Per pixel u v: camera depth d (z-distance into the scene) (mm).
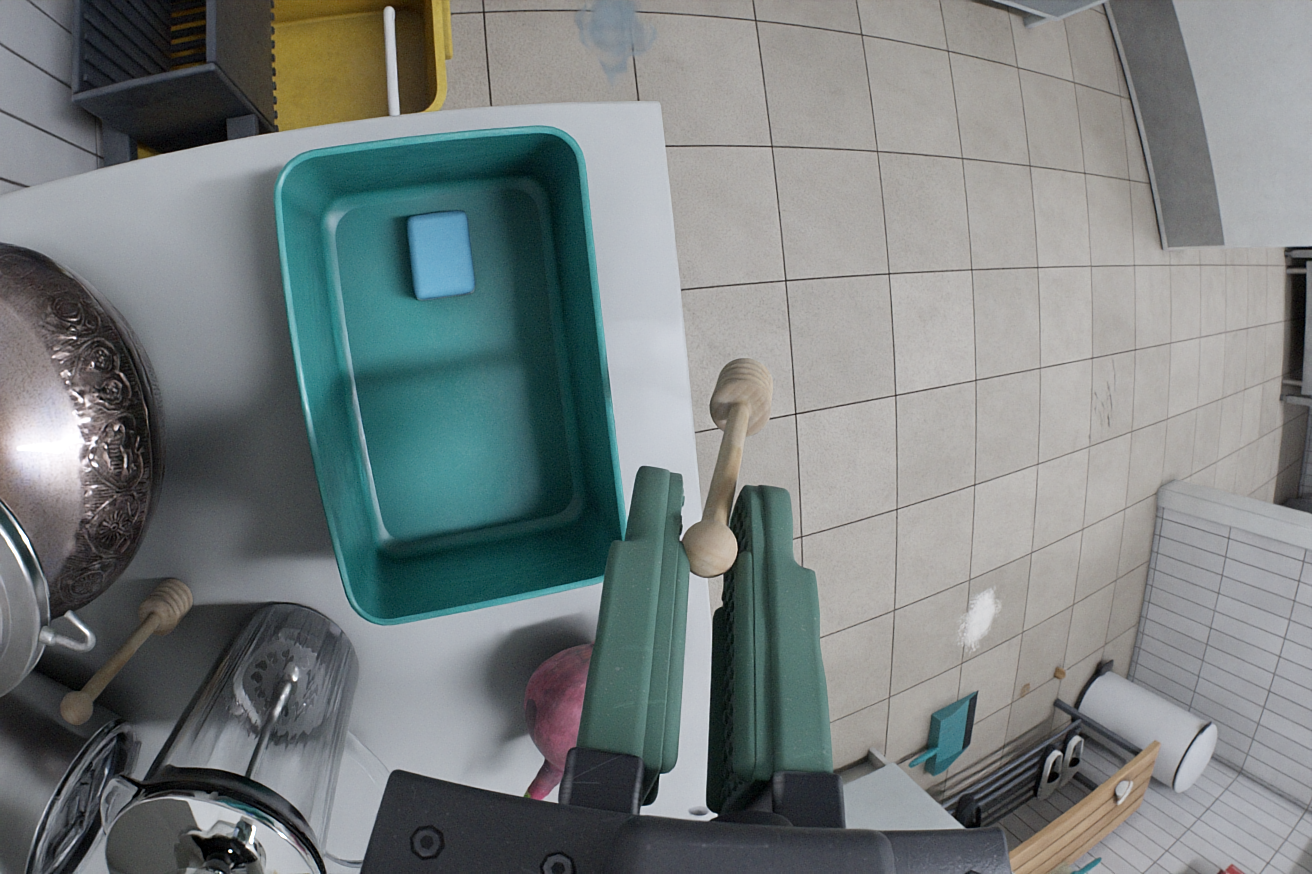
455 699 311
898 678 1655
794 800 86
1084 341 1714
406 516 285
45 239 208
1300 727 1432
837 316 1387
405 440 279
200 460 251
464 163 238
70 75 526
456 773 317
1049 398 1688
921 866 72
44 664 231
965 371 1547
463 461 290
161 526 248
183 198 230
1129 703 1874
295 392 263
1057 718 2040
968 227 1483
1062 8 1293
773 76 1244
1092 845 1568
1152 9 1422
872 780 1519
